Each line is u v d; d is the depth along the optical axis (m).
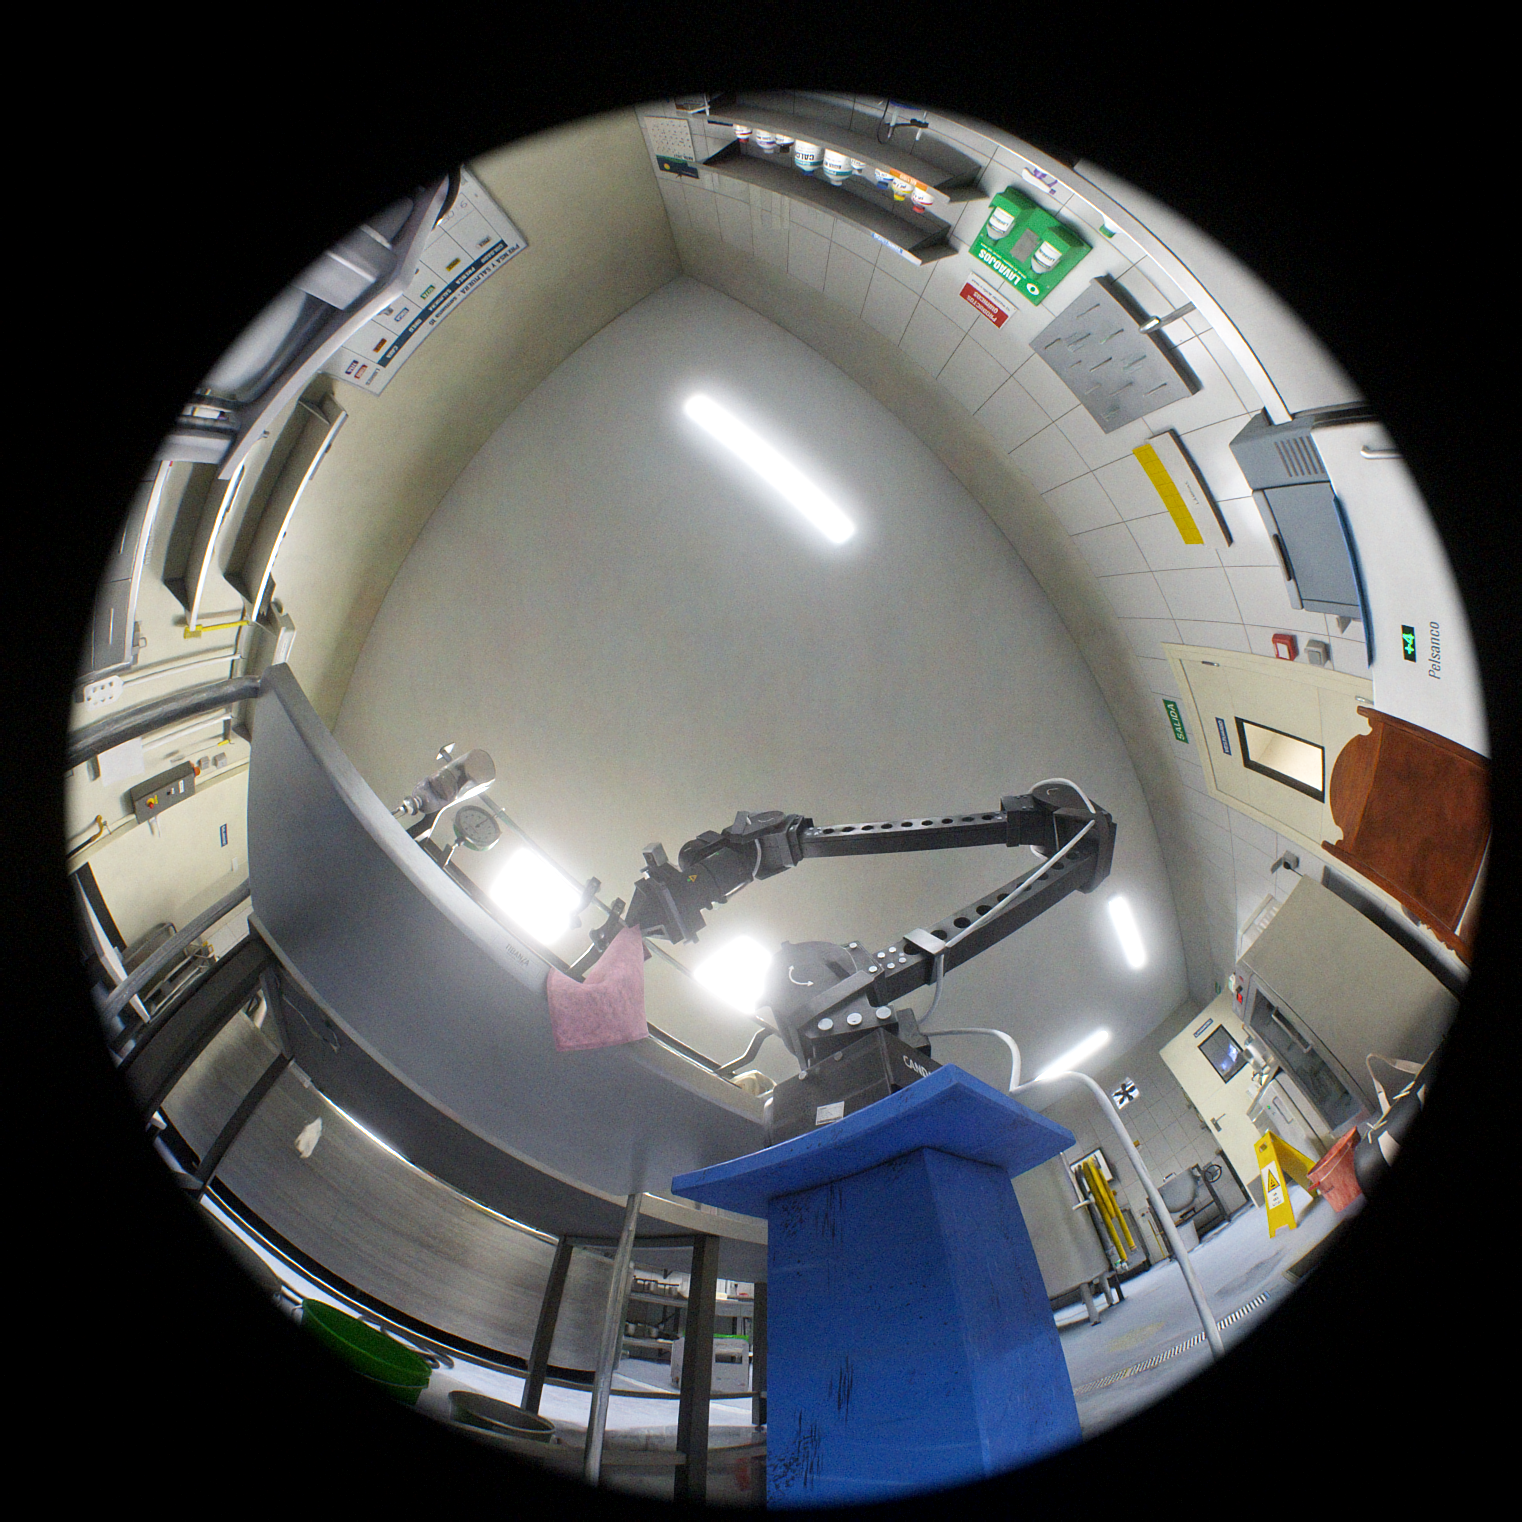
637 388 1.574
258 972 0.314
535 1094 0.364
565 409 1.587
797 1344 0.075
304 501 0.801
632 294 1.194
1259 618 0.738
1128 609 1.453
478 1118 0.416
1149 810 2.514
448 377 0.962
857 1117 0.137
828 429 1.714
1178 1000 3.481
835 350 1.410
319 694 1.841
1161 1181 2.083
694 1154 0.401
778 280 1.024
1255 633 0.796
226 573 0.577
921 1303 0.073
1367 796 0.277
